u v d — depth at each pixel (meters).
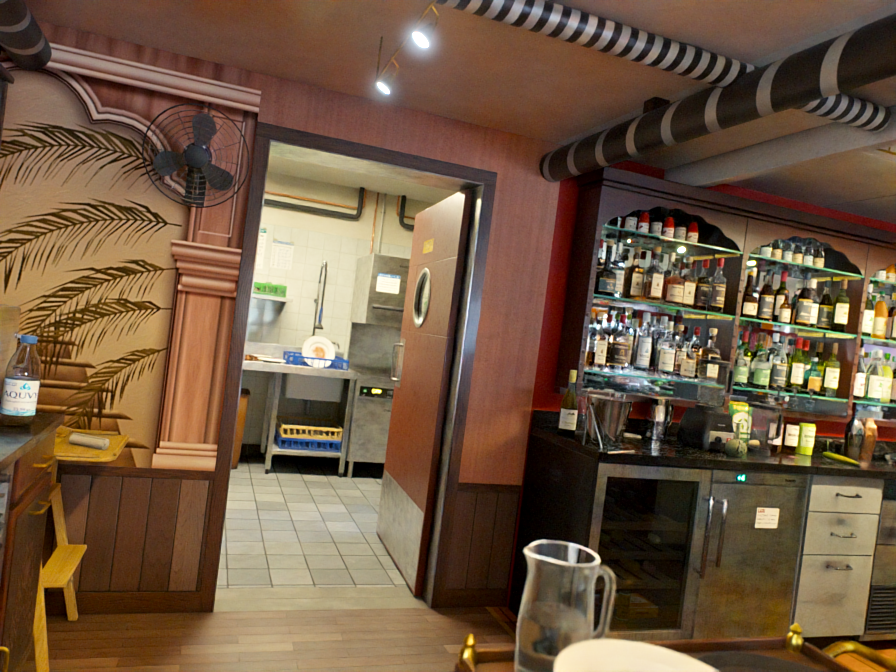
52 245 2.601
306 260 6.063
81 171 2.620
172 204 2.732
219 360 2.822
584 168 2.966
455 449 3.181
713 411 3.195
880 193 3.435
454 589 3.218
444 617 3.098
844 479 3.167
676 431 3.545
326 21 2.244
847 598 3.212
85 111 2.615
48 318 2.609
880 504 3.286
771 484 3.051
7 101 2.529
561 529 2.907
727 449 3.073
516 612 3.207
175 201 2.560
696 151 3.129
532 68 2.417
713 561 2.927
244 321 2.841
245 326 2.843
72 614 2.632
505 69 2.456
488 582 3.276
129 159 2.673
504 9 1.845
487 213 3.173
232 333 2.827
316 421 6.165
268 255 5.954
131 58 2.657
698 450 3.120
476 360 3.199
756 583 3.051
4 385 1.904
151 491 2.761
